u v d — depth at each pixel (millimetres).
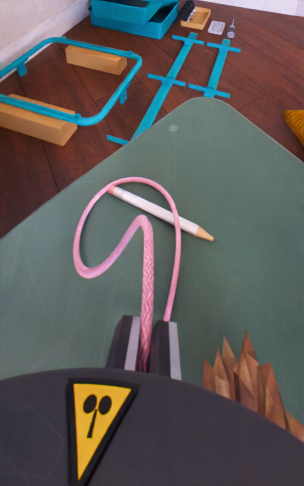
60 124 871
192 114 426
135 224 176
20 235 296
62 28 1417
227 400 76
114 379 75
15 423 70
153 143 382
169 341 115
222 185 338
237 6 1760
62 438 68
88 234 294
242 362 204
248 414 76
